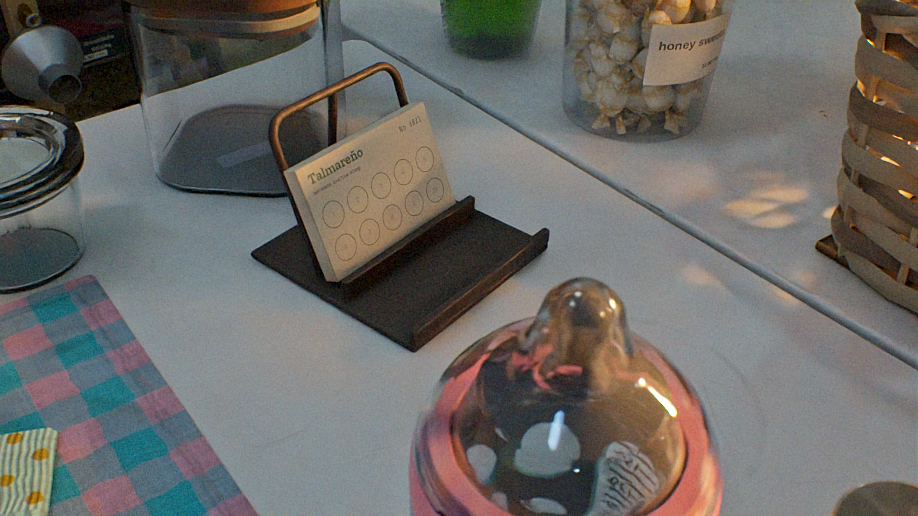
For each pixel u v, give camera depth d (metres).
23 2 1.405
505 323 0.414
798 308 0.424
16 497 0.328
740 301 0.427
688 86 0.526
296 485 0.341
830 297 0.430
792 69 0.618
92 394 0.375
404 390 0.380
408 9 0.690
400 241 0.438
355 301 0.418
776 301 0.428
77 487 0.339
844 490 0.342
